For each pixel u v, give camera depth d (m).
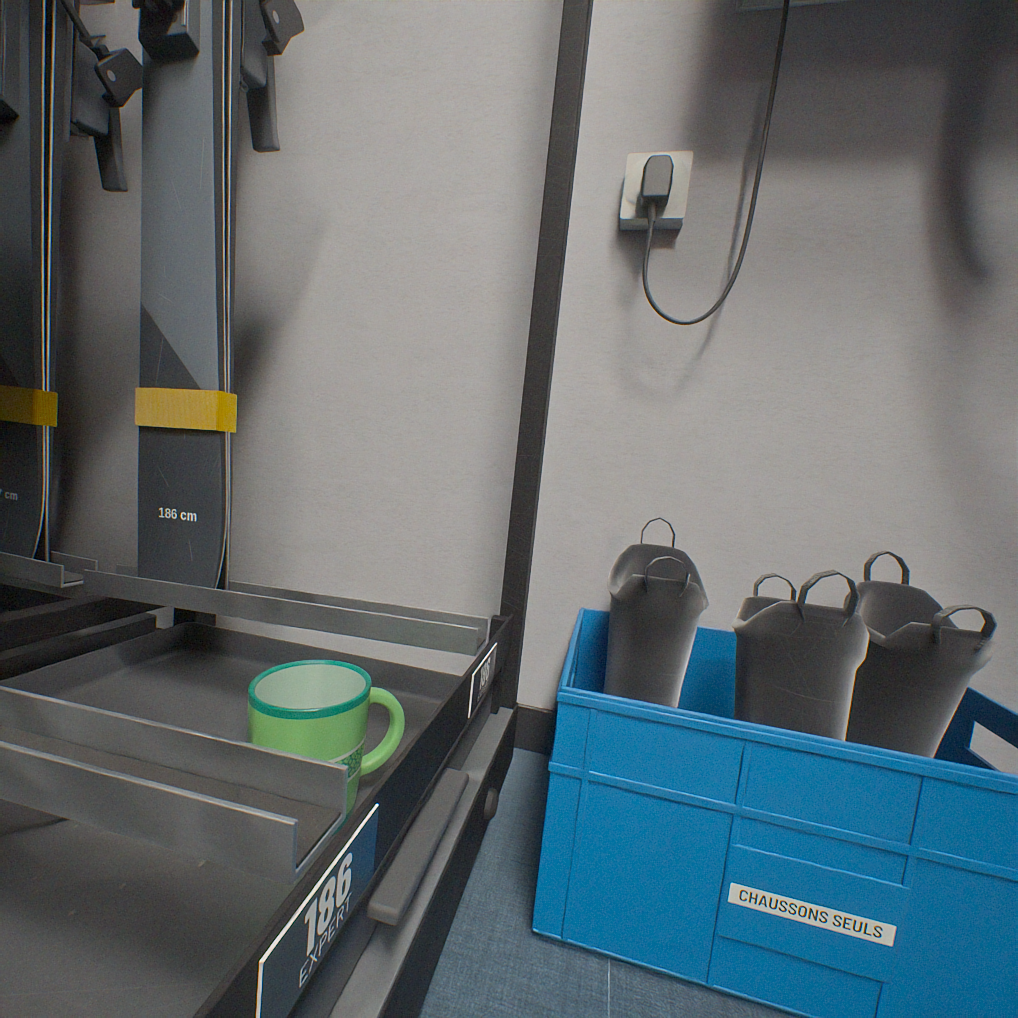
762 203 0.615
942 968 0.357
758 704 0.435
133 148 0.825
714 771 0.384
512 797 0.624
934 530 0.597
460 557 0.743
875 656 0.475
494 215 0.693
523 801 0.618
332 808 0.224
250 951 0.164
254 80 0.543
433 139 0.705
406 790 0.291
